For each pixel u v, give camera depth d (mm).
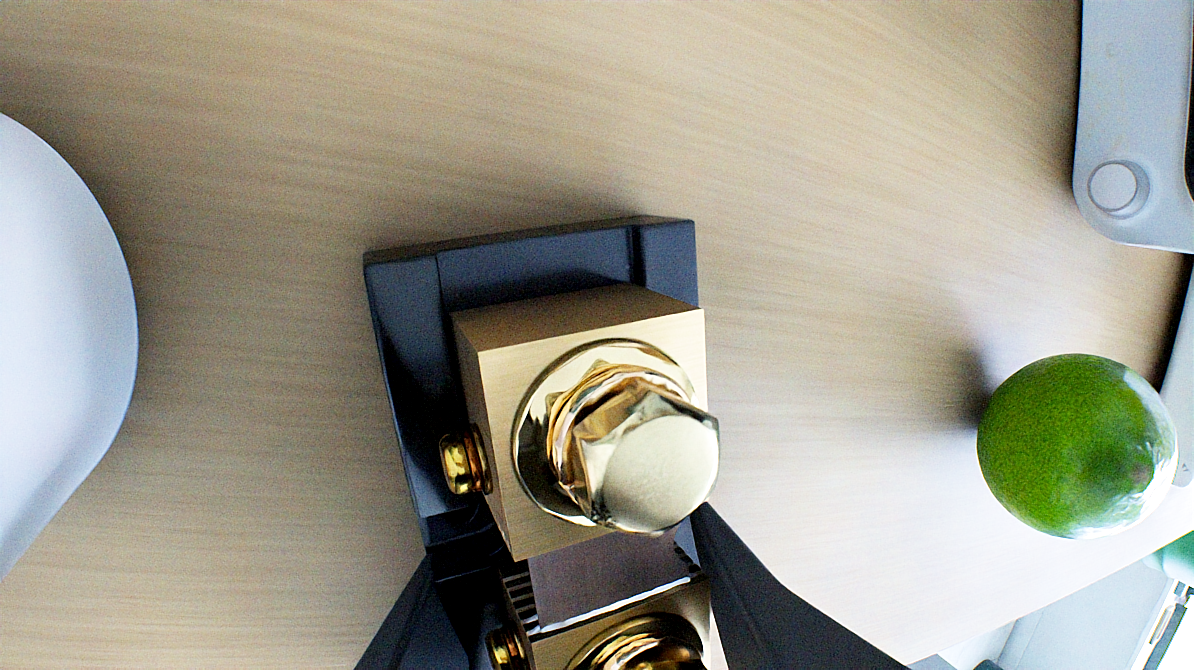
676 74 103
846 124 121
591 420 63
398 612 80
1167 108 134
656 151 105
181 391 81
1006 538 200
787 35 110
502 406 65
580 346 67
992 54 137
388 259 75
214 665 92
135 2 66
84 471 63
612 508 60
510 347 64
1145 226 145
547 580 75
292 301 86
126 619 84
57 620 78
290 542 94
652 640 79
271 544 92
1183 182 132
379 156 86
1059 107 155
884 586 169
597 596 79
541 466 67
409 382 79
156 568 84
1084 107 154
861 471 150
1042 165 156
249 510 90
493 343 65
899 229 135
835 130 120
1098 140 153
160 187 74
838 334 134
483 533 99
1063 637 2120
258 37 75
